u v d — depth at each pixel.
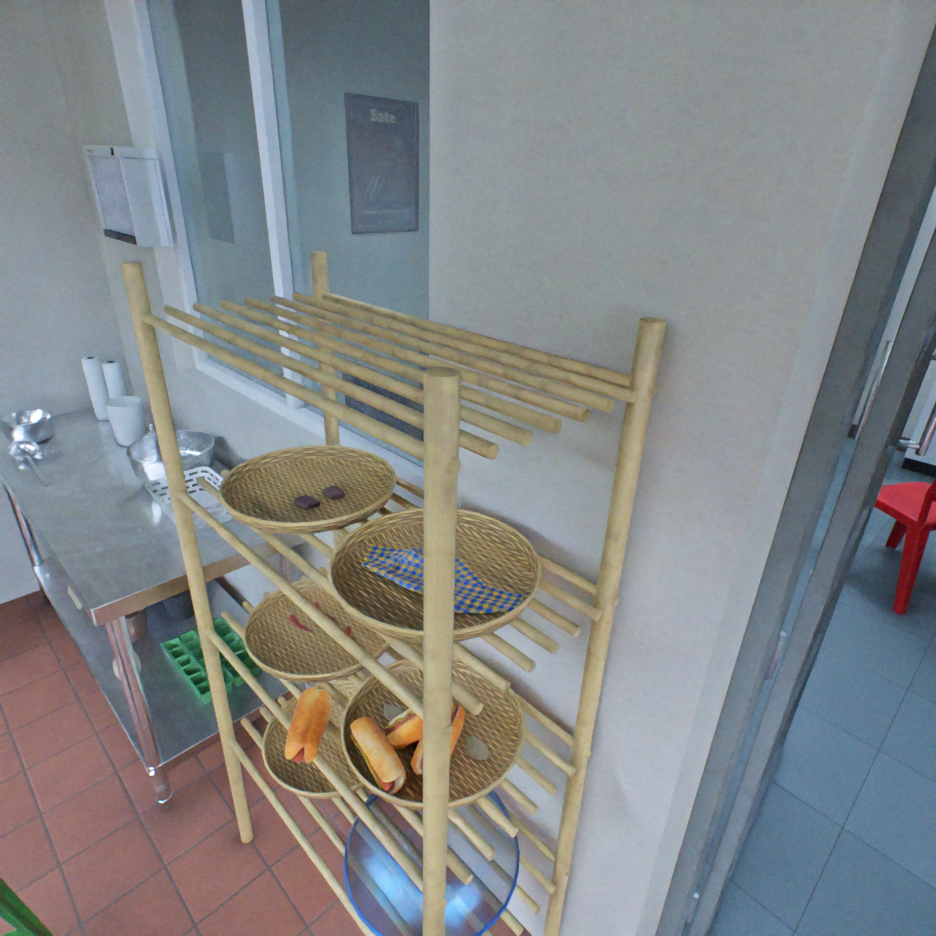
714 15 0.666
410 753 1.104
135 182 1.767
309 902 1.597
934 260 0.756
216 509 1.712
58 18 2.016
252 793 1.864
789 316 0.698
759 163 0.675
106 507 1.815
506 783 1.063
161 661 2.071
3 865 1.661
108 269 2.430
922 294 0.774
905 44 0.609
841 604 2.816
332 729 1.151
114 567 1.550
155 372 1.117
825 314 0.732
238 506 1.172
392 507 1.432
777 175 0.666
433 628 0.657
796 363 0.718
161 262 2.056
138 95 1.860
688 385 0.810
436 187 1.032
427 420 0.554
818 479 0.861
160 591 1.507
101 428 2.344
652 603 0.961
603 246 0.840
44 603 2.622
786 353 0.712
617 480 0.878
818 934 1.579
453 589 0.647
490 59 0.883
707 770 1.161
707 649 0.912
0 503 2.485
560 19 0.791
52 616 2.550
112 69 1.834
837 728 2.172
